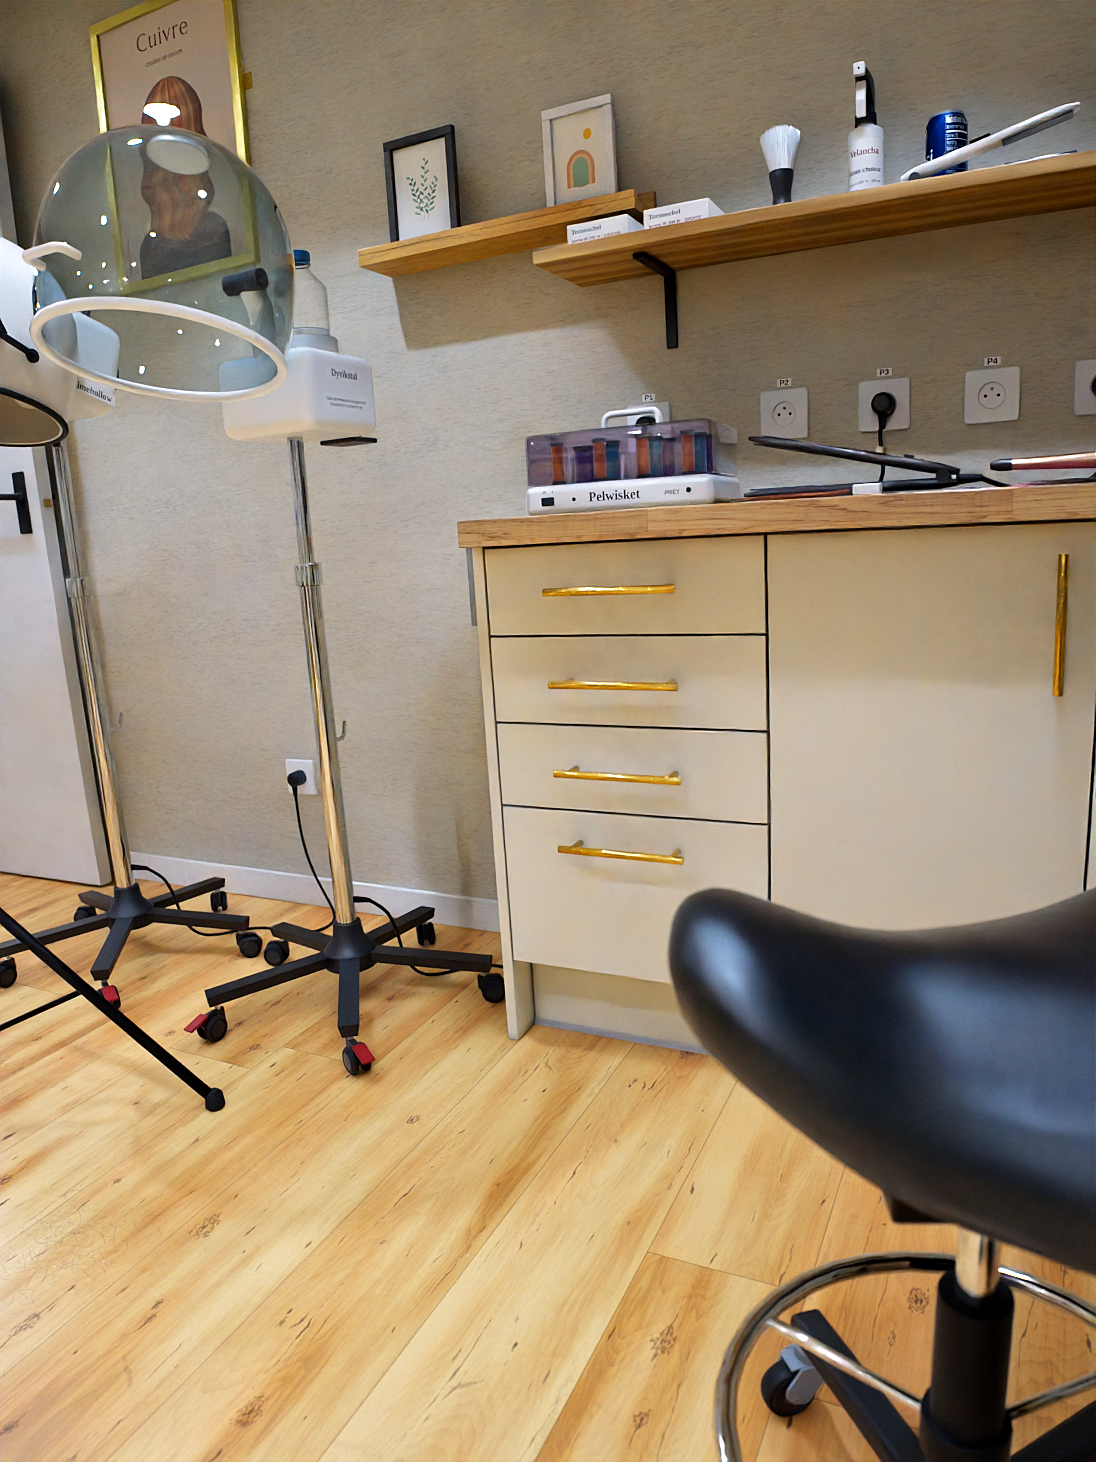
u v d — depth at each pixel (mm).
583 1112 1454
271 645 2255
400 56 1803
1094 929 596
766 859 1406
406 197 1786
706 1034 540
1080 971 550
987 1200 480
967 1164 484
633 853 1452
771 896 1415
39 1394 988
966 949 584
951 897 1302
